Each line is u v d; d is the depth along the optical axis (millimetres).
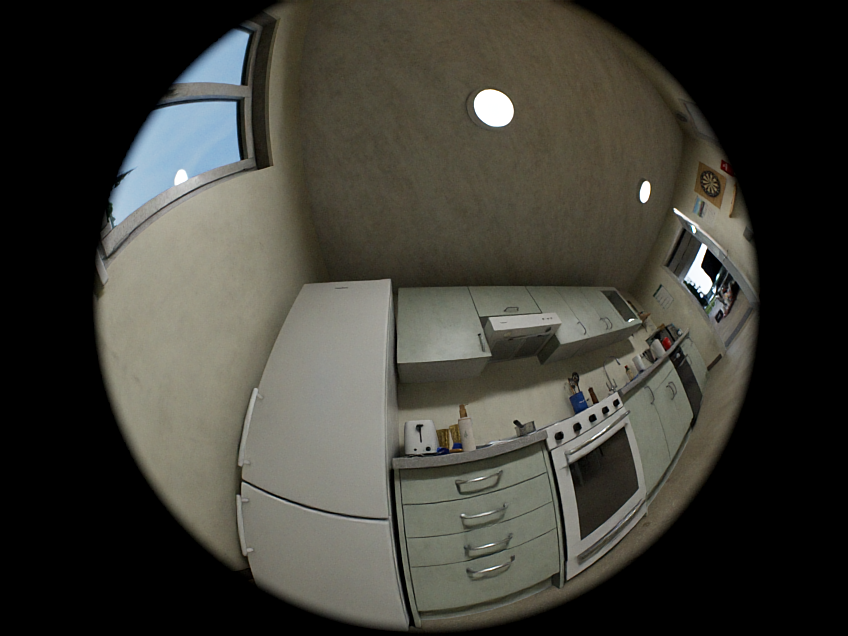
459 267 1856
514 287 1666
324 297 996
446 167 1196
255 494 227
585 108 663
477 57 532
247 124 403
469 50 487
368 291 1049
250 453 345
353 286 1076
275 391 568
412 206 1399
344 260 1671
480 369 1259
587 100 592
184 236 256
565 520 232
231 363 510
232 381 491
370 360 737
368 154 1069
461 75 666
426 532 300
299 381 624
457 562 191
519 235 1638
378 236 1550
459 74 660
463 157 1143
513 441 525
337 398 601
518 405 1173
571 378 1236
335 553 158
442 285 1999
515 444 515
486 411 1155
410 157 1124
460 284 2010
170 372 177
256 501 206
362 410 581
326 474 387
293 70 375
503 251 1757
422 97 800
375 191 1278
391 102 809
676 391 427
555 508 300
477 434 1034
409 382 1299
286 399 556
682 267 4346
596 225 1532
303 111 709
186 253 280
